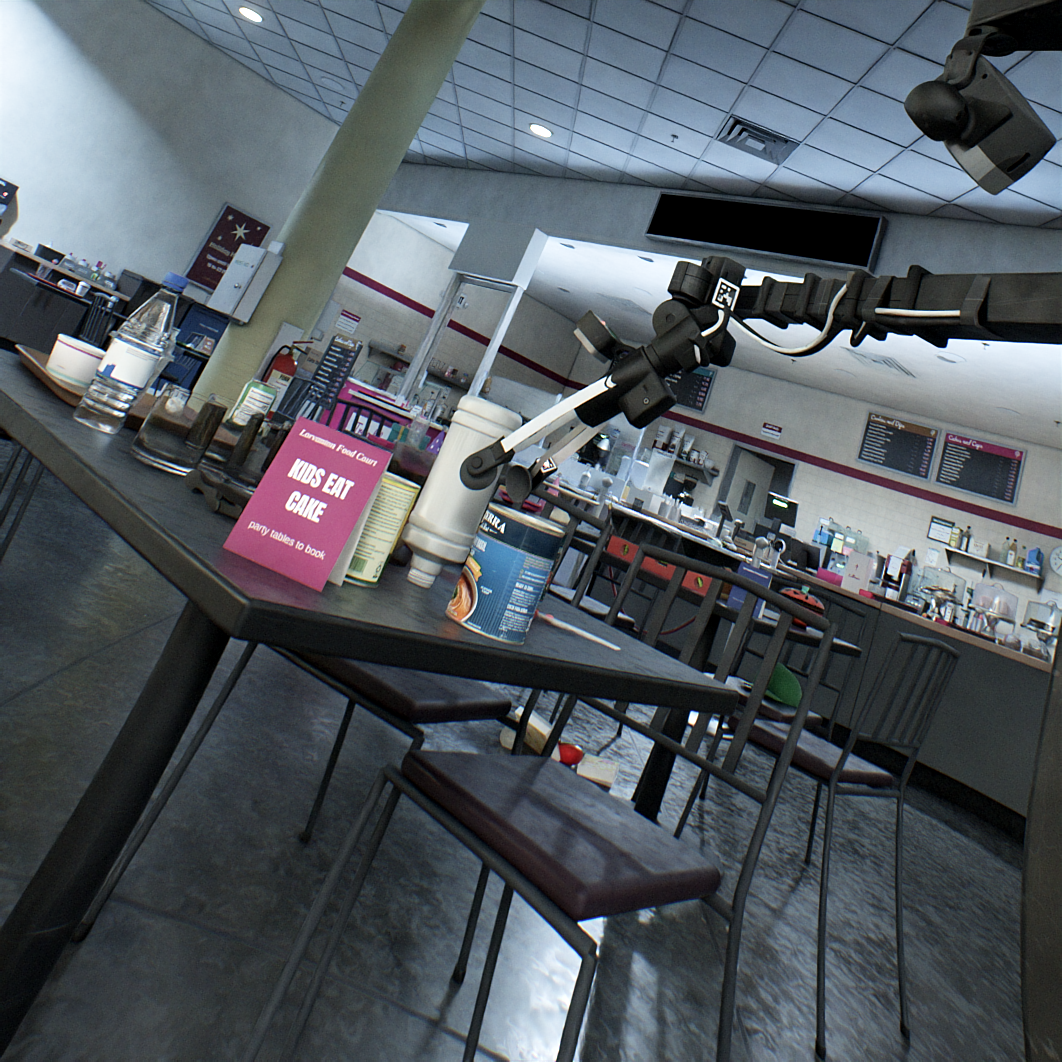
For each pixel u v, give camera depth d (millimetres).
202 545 788
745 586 1690
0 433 2576
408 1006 1661
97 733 2094
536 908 1140
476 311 13323
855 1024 2302
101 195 9595
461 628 895
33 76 9108
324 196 5560
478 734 3161
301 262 5399
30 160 9086
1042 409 8887
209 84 10452
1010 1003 2928
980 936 3264
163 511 857
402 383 9735
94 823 1132
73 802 1843
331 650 735
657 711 1608
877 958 2668
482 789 1304
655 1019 1920
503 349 13709
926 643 2540
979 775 5136
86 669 2382
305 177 11326
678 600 6778
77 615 2718
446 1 6161
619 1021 1863
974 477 10507
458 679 1873
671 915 2328
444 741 2944
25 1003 1107
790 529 11399
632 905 1191
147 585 3295
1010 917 3629
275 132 11038
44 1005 1486
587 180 9946
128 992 1522
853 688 5767
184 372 9679
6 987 1096
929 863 3767
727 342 1052
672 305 1036
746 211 8343
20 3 9015
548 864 1158
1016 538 9924
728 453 12430
